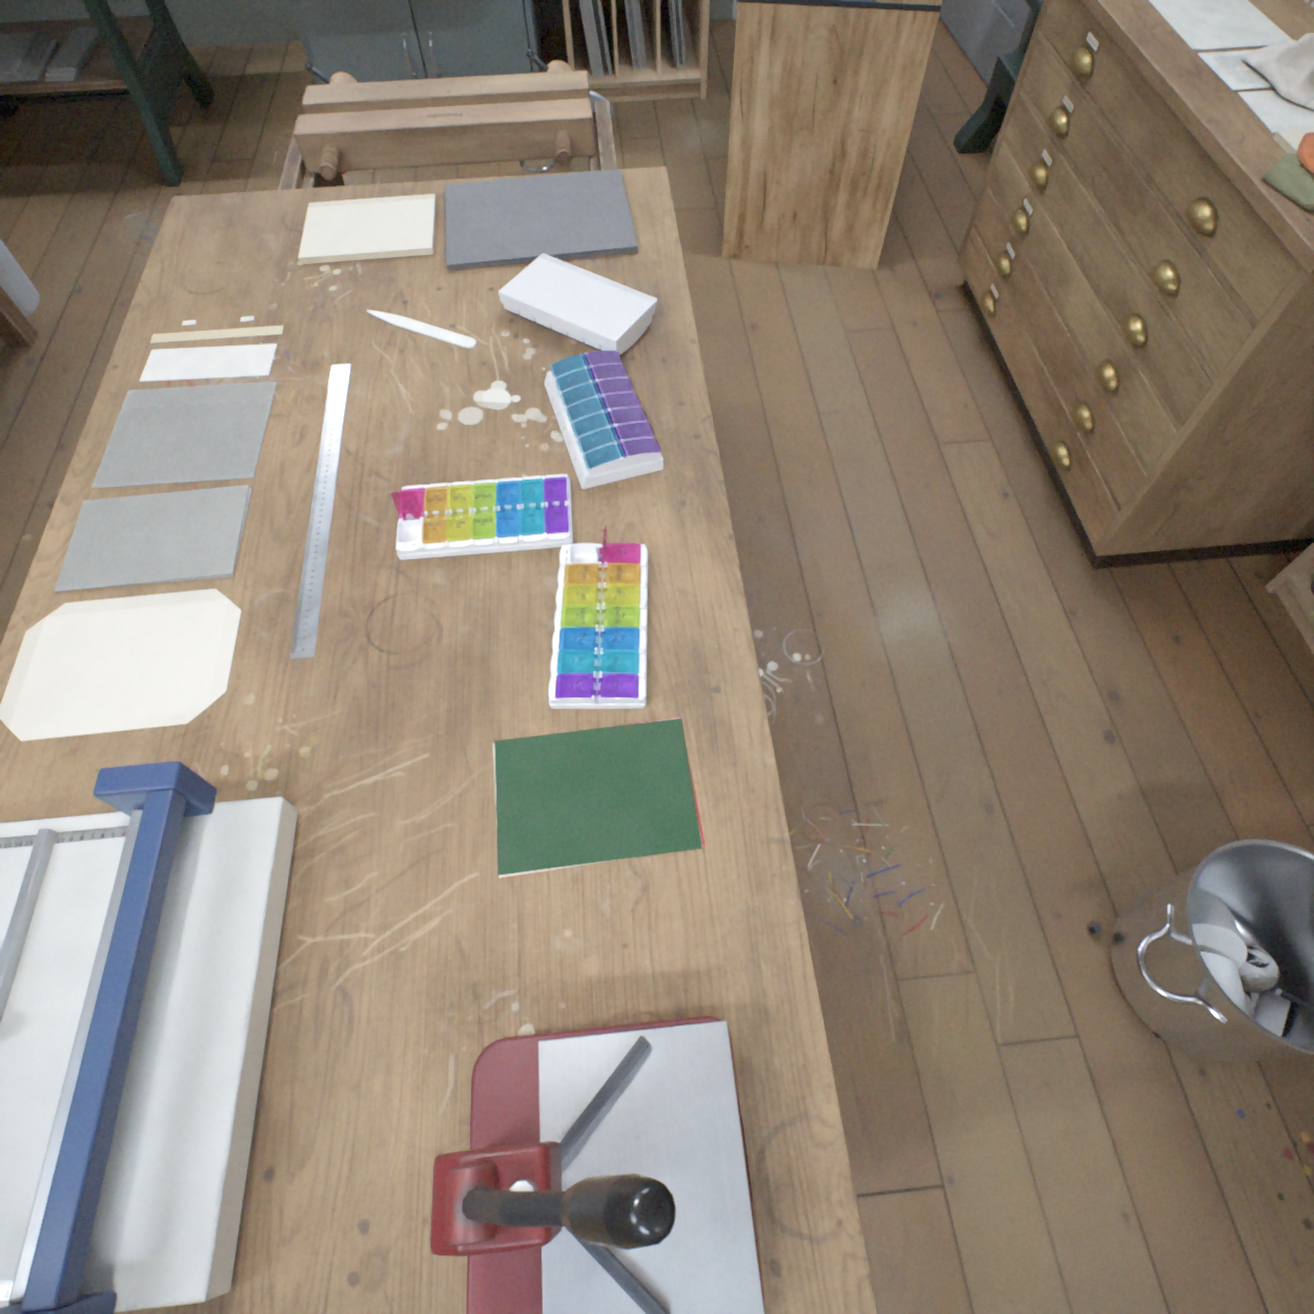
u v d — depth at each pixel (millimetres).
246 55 3570
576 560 1010
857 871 1686
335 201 1409
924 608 2026
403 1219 665
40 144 3195
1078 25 1884
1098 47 1817
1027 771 1798
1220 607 2021
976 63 3435
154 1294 601
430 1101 708
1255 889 1528
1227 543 2003
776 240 2701
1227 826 1730
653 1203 329
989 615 2014
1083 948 1604
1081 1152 1426
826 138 2408
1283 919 1516
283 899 785
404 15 2869
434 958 770
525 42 2976
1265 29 1699
